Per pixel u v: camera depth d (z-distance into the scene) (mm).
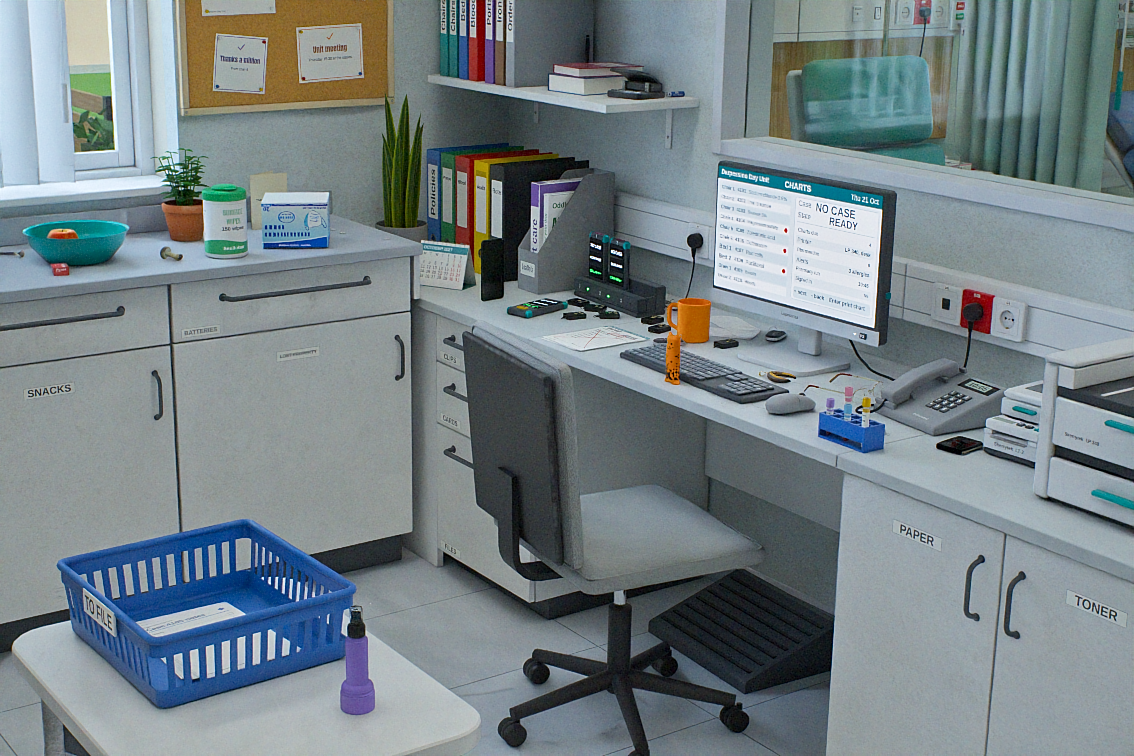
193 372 4045
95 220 4148
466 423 4300
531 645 4078
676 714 3738
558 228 4426
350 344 4282
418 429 4530
